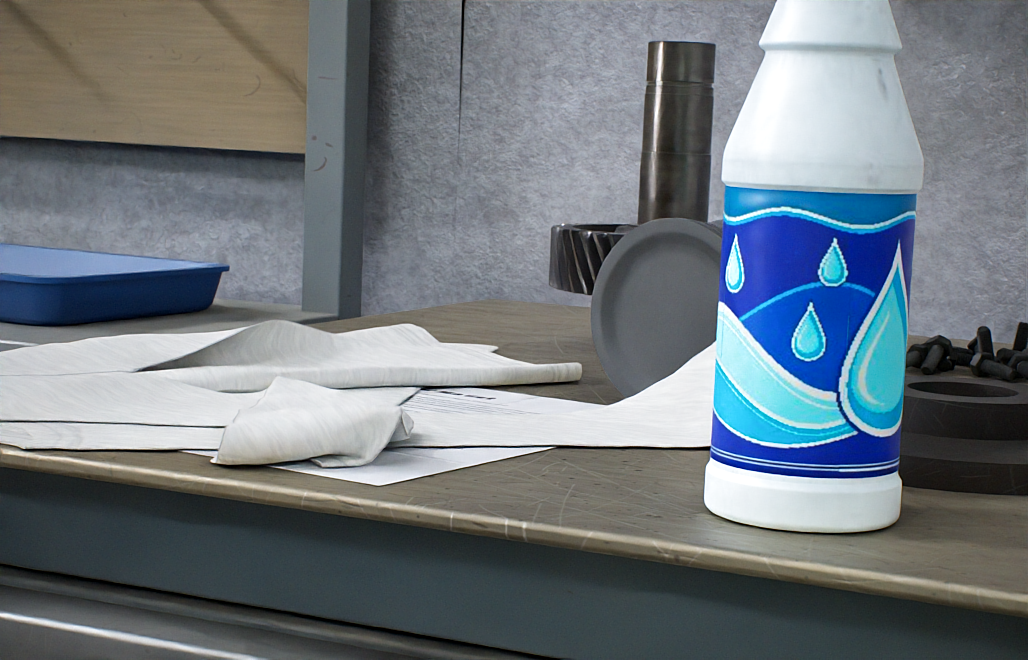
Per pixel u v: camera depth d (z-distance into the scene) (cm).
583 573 69.0
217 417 80.9
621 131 144.2
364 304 155.0
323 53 147.3
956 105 133.6
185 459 74.1
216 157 159.8
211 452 75.4
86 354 89.4
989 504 71.9
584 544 64.4
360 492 69.0
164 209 162.4
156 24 155.6
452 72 149.6
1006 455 74.9
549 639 69.8
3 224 169.8
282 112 151.2
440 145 150.8
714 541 63.3
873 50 64.6
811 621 65.4
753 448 65.6
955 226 134.5
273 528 74.6
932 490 74.2
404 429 75.4
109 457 73.9
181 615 76.9
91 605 77.9
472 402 91.5
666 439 81.9
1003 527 67.8
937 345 111.0
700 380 86.1
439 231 151.5
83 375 85.9
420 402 90.8
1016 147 132.1
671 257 89.0
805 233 64.1
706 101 113.2
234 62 152.7
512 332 122.9
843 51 64.4
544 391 96.7
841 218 63.9
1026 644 62.3
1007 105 132.1
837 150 63.6
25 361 87.2
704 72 112.9
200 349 92.9
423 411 88.1
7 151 168.9
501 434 81.1
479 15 148.4
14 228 169.3
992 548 64.3
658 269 89.4
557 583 69.5
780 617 65.8
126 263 152.1
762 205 64.7
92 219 166.3
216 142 154.1
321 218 148.7
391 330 110.4
